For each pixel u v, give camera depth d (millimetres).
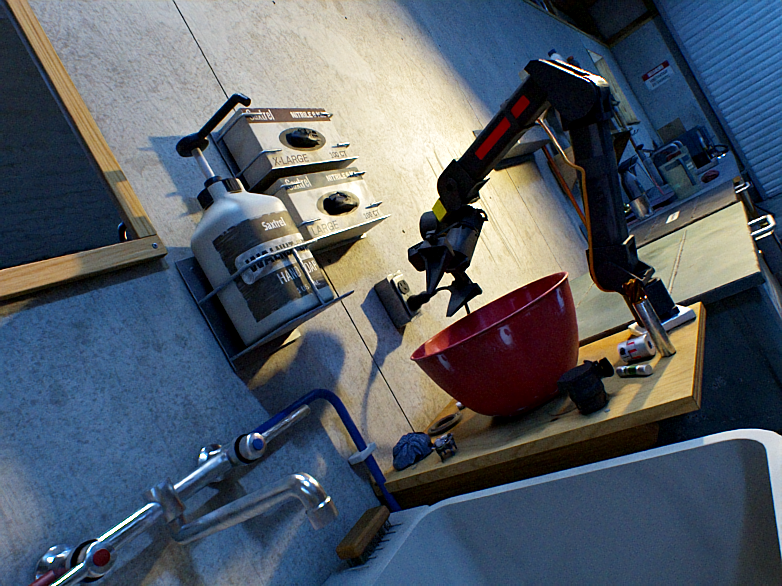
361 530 737
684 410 594
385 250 1196
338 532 801
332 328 970
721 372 914
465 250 943
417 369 1105
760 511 546
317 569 750
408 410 1032
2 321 590
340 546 725
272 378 827
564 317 780
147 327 711
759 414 903
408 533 741
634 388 685
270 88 1125
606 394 686
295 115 1014
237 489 711
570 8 6659
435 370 817
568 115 794
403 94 1602
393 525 788
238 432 746
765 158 6037
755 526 552
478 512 737
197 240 753
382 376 1021
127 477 619
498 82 2397
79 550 511
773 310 918
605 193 815
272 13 1250
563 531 673
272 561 707
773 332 862
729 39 5920
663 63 6318
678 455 577
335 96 1307
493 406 807
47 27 785
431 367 819
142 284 730
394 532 765
